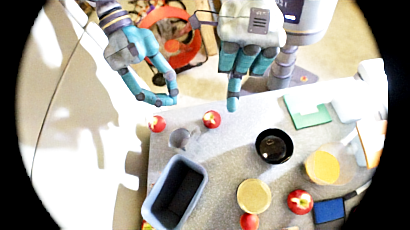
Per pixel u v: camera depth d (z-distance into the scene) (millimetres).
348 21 1889
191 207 422
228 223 495
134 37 388
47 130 330
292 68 1102
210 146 631
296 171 520
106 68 575
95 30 538
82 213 367
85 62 479
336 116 569
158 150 673
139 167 672
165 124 693
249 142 604
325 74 1621
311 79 1333
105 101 545
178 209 545
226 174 570
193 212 534
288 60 1022
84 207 379
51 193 301
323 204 442
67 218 319
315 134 560
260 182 401
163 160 648
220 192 546
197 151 634
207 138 649
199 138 657
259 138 569
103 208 440
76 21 467
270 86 1317
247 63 317
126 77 412
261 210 372
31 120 294
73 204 350
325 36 1854
